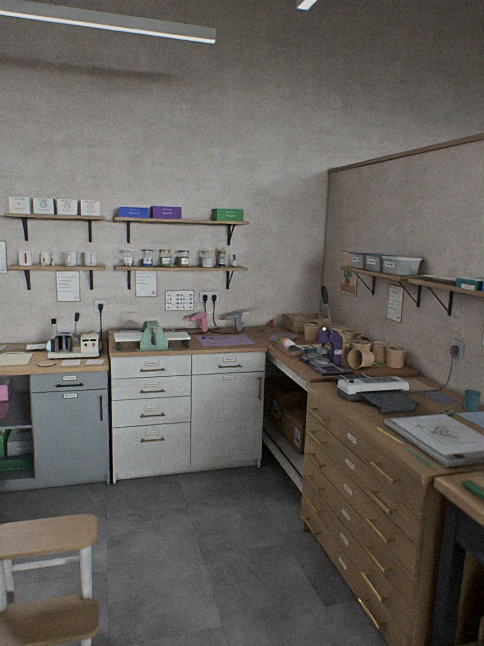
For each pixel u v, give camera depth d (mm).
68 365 2987
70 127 3340
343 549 2248
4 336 3476
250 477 3332
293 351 3060
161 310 3745
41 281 3474
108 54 3319
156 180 3556
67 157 3369
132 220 3372
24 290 3455
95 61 3306
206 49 3481
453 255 2542
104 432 3095
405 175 2928
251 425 3366
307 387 2571
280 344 3244
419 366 2837
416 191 2829
